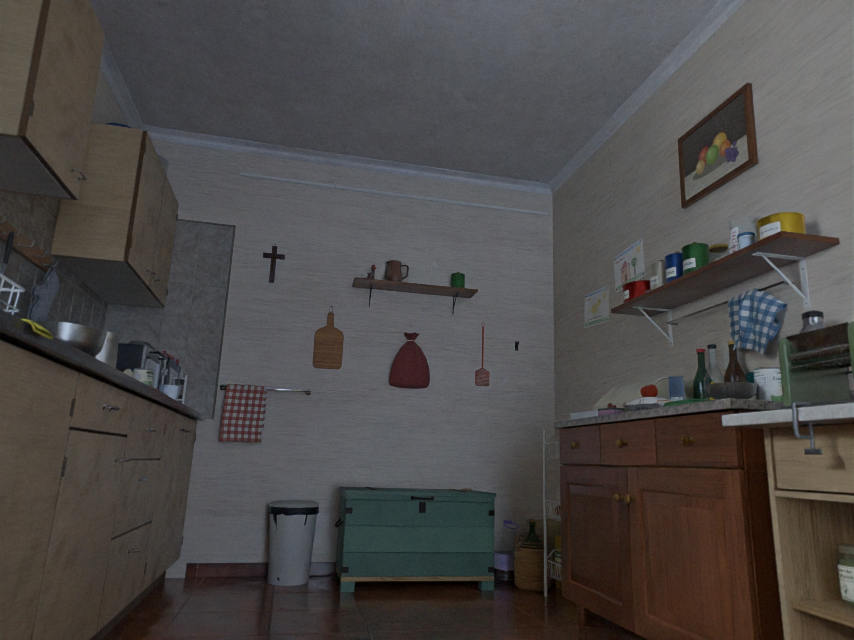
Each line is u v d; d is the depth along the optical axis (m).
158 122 3.747
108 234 2.793
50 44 1.838
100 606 1.930
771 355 2.259
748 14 2.549
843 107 2.055
